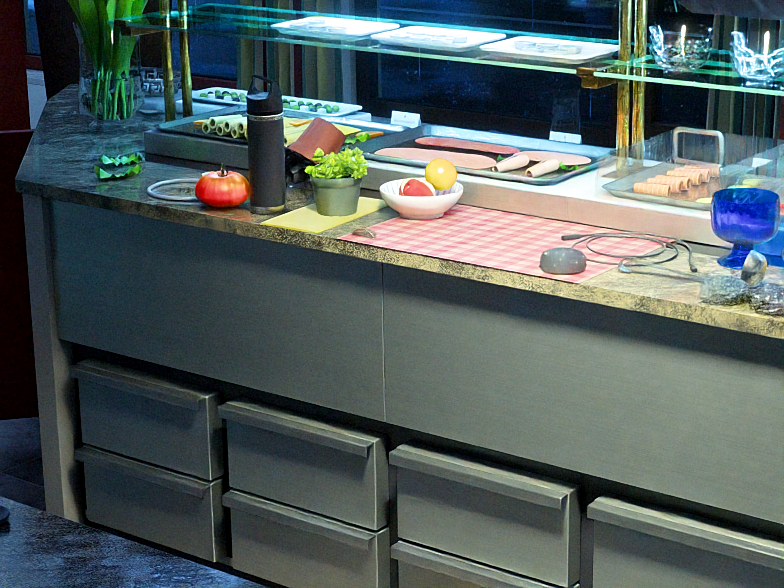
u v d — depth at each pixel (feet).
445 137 13.308
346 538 11.879
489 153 12.761
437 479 11.391
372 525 11.826
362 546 11.808
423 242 11.127
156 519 13.116
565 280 10.289
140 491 13.149
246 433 12.336
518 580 11.154
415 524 11.595
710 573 10.312
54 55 19.504
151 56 19.582
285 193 11.928
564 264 10.499
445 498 11.388
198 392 12.575
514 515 11.082
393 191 11.913
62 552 7.272
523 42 12.232
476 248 10.975
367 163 12.534
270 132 11.716
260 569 12.574
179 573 7.070
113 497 13.350
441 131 13.390
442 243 11.098
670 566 10.469
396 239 11.205
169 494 12.965
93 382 13.046
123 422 13.082
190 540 12.946
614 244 11.015
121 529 13.381
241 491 12.542
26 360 15.738
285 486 12.230
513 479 11.013
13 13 19.489
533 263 10.637
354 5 23.566
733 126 19.352
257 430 12.265
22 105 19.801
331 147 12.451
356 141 13.152
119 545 7.328
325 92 22.739
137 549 7.289
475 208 11.927
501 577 11.198
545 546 10.993
